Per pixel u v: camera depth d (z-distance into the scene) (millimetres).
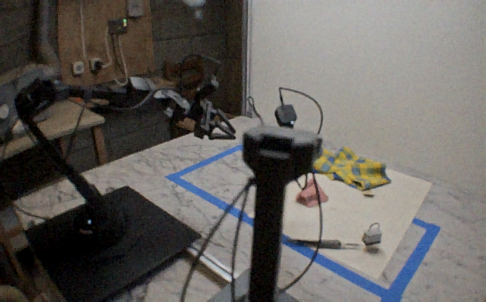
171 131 2720
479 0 963
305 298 803
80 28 1908
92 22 1955
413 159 1368
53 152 736
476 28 1030
